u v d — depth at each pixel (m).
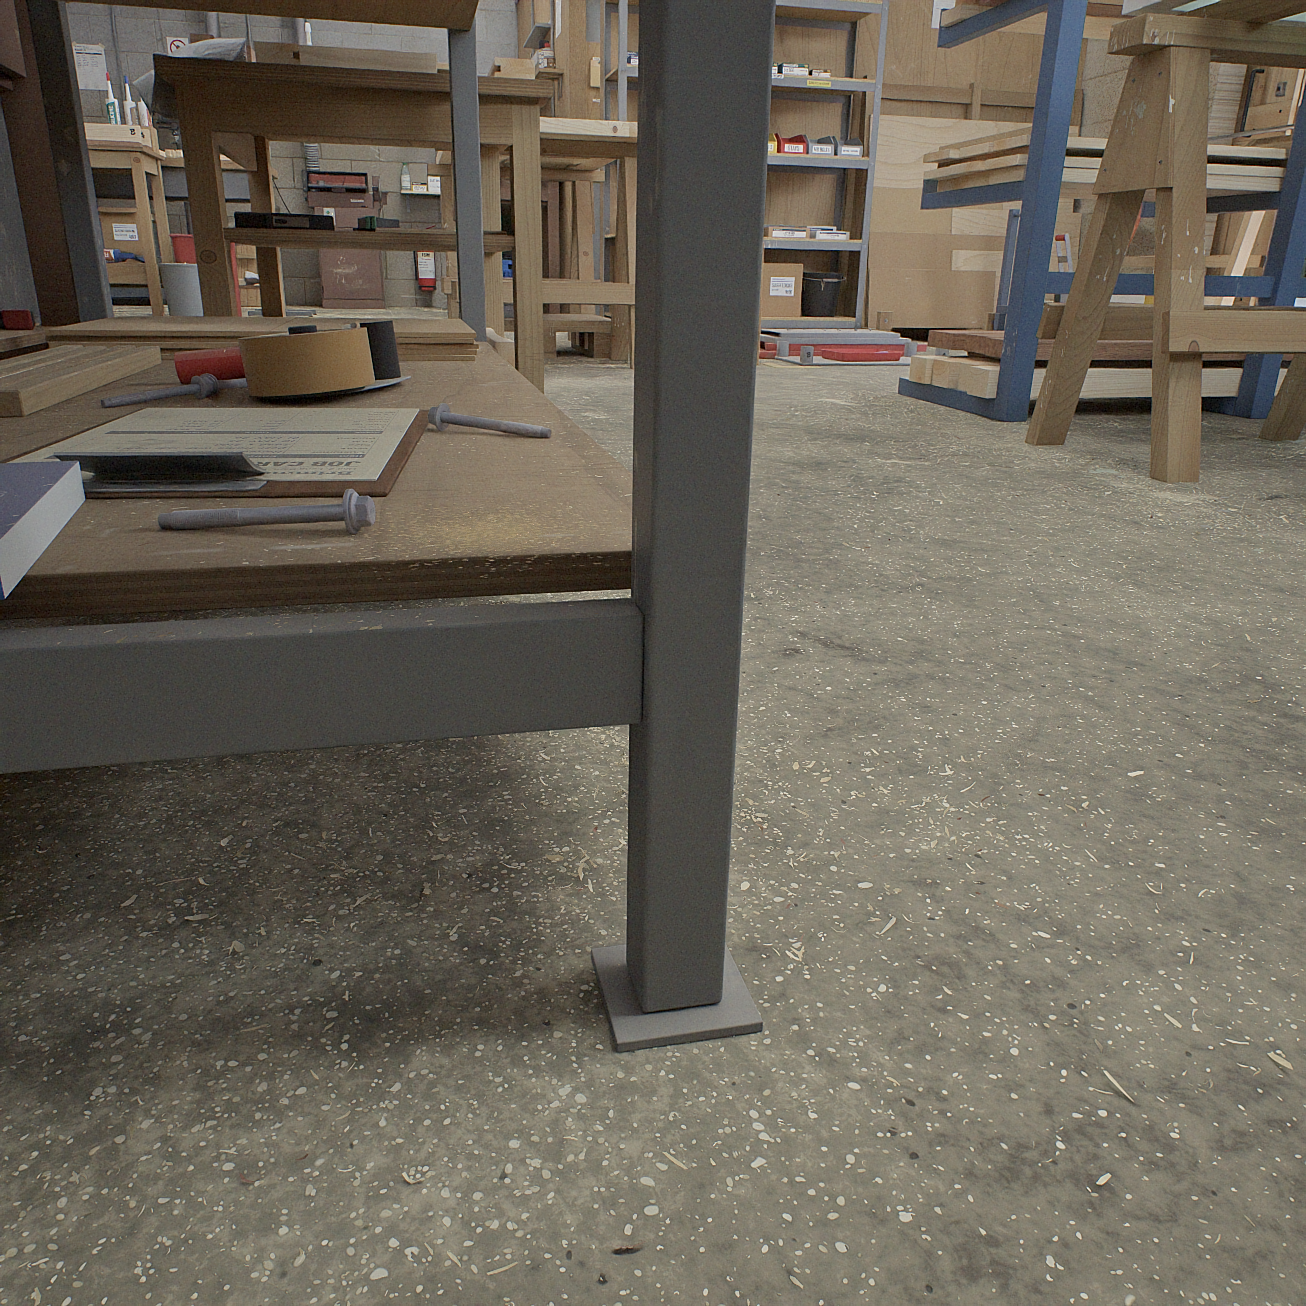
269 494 0.521
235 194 5.062
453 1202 0.386
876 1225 0.380
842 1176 0.400
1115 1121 0.429
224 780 0.696
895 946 0.538
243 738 0.395
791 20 5.100
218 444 0.647
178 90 1.558
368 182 8.290
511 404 0.898
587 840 0.632
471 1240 0.371
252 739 0.396
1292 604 1.127
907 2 5.200
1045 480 1.791
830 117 5.307
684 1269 0.362
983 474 1.834
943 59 5.335
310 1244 0.368
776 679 0.889
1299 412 2.264
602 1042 0.467
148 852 0.610
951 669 0.920
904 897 0.581
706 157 0.353
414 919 0.552
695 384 0.379
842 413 2.600
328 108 1.610
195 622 0.394
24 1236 0.369
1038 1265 0.366
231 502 0.510
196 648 0.379
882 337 4.299
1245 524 1.496
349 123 1.624
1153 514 1.548
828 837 0.641
